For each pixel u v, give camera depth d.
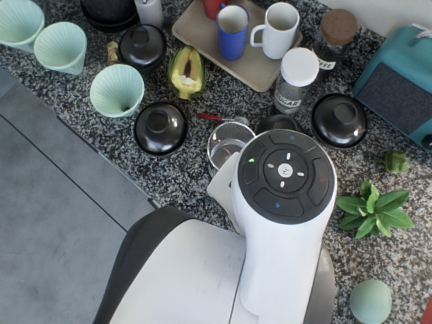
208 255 0.231
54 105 0.720
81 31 0.685
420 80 0.545
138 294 0.220
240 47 0.701
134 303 0.217
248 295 0.209
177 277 0.224
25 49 0.720
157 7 0.724
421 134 0.614
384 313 0.507
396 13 0.613
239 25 0.727
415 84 0.552
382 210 0.565
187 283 0.222
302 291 0.209
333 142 0.598
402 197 0.541
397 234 0.601
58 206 1.520
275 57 0.731
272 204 0.197
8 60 0.765
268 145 0.217
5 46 0.778
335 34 0.609
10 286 1.406
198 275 0.223
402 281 0.573
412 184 0.633
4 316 1.368
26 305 1.377
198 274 0.224
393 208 0.551
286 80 0.593
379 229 0.605
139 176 0.656
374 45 0.666
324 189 0.199
